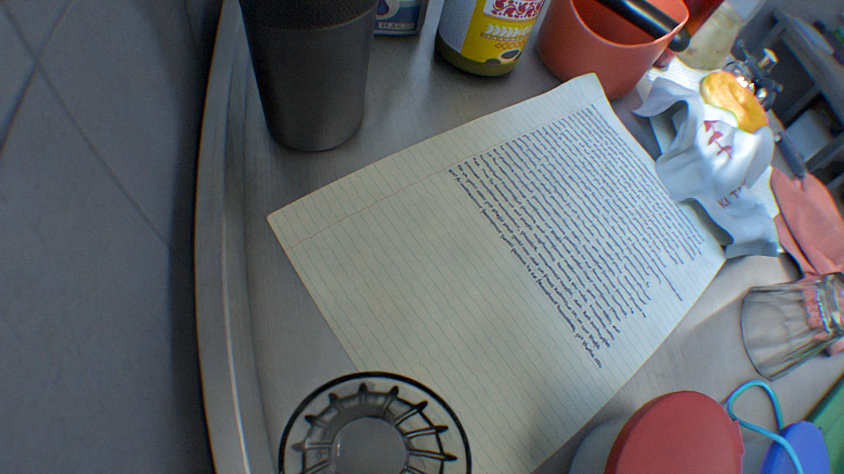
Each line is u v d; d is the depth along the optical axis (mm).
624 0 280
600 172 300
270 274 221
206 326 156
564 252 262
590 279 257
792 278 307
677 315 259
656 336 248
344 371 207
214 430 138
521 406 214
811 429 173
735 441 163
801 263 301
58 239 80
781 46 1229
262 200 239
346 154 264
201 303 159
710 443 162
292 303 217
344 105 231
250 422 157
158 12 154
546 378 224
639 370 237
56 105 78
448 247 248
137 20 130
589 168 299
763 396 244
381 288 230
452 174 272
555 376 225
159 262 156
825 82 922
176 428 137
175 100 190
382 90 295
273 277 221
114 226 116
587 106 329
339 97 221
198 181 183
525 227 264
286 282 221
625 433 161
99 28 98
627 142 323
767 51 372
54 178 79
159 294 151
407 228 249
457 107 301
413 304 229
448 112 297
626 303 254
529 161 290
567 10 288
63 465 60
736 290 282
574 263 260
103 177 109
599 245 270
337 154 263
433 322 227
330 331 214
